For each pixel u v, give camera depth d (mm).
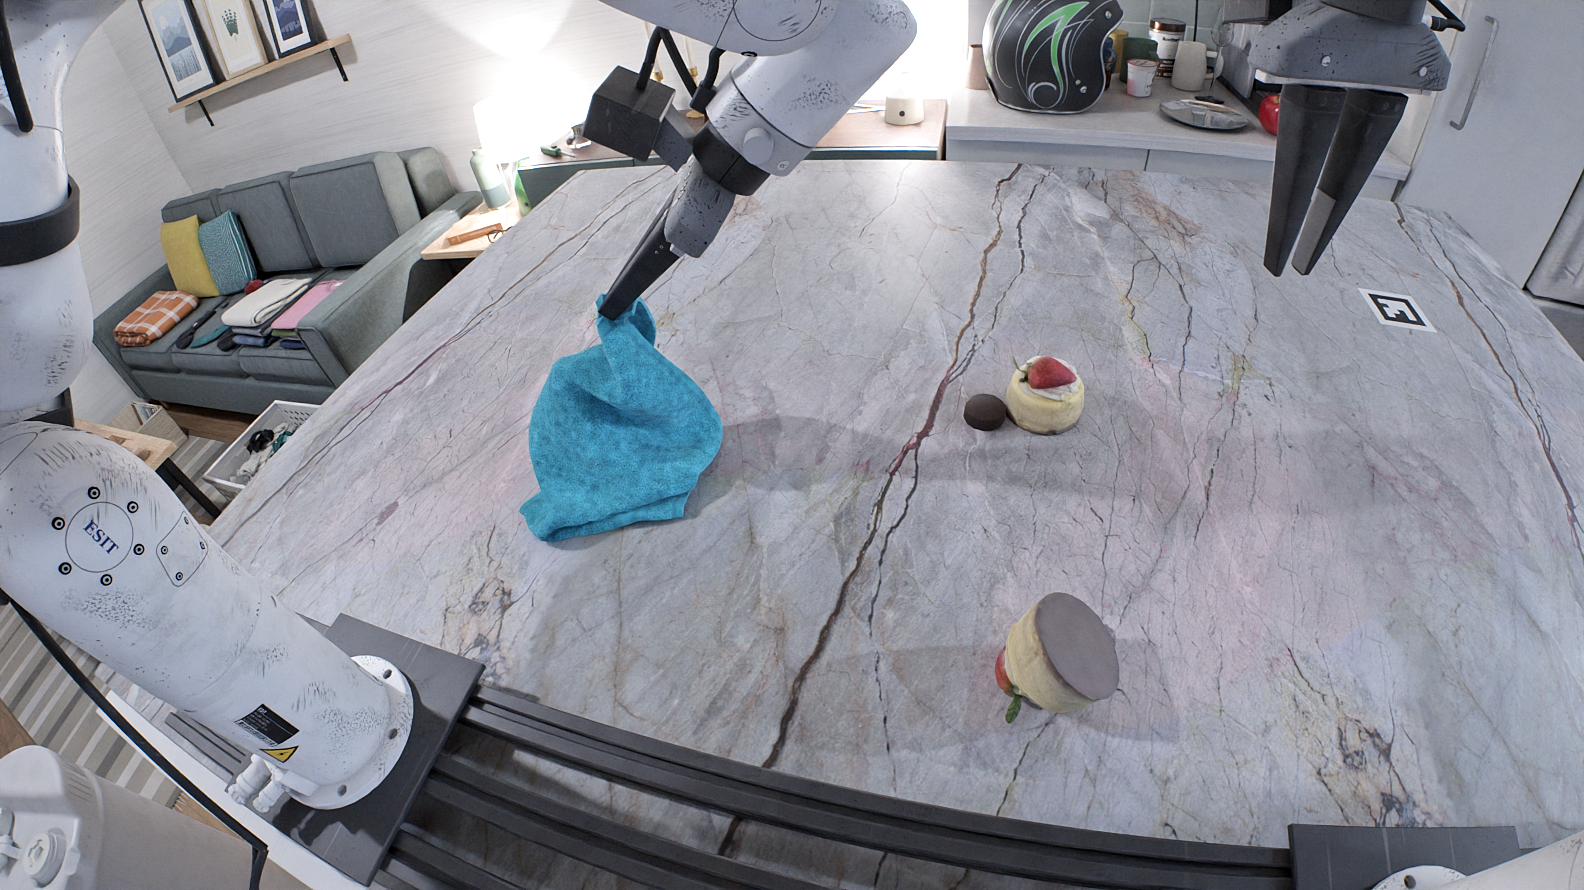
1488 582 408
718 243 978
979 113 1179
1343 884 271
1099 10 994
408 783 390
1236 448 560
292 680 335
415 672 455
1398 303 690
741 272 902
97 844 602
